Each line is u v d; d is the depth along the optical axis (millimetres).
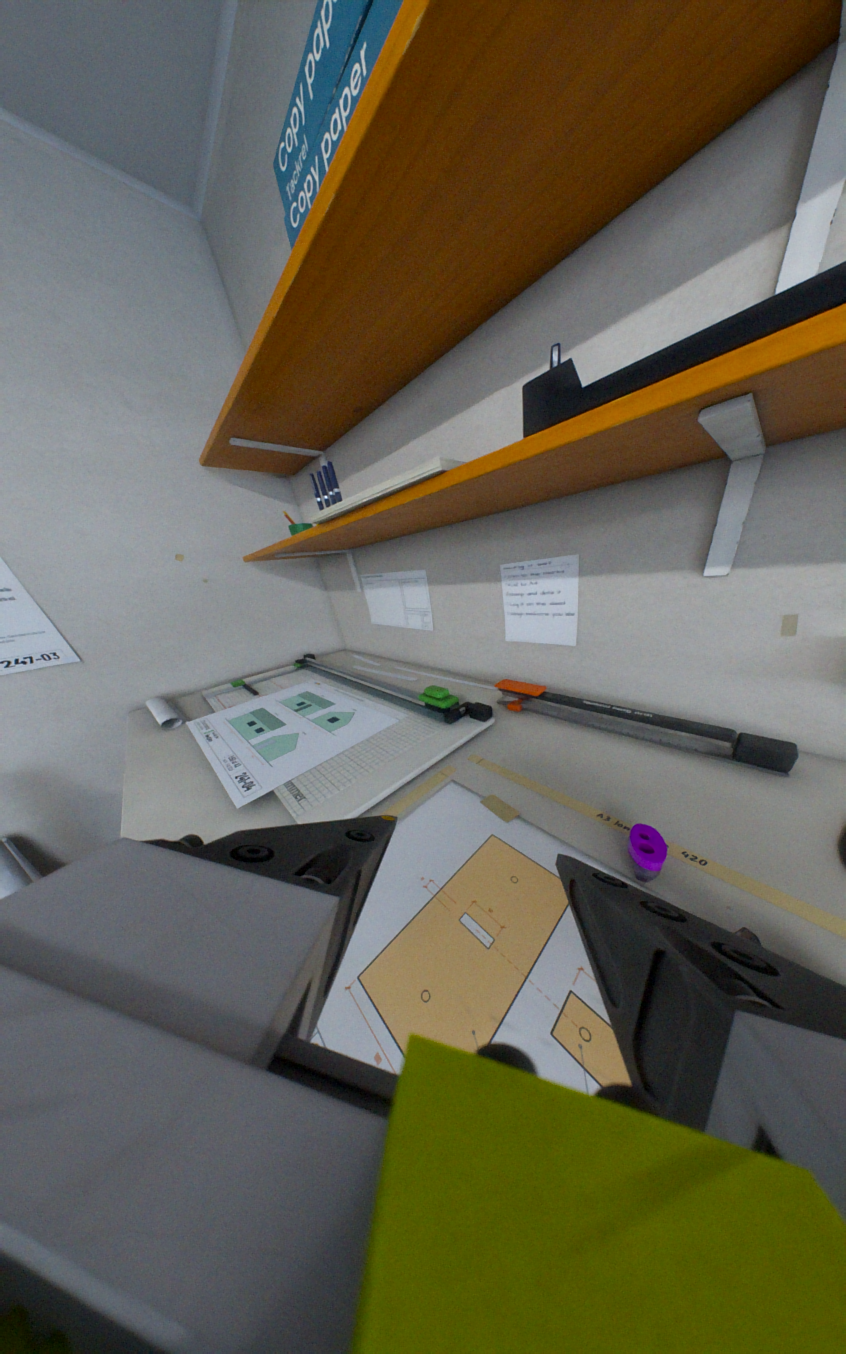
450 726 544
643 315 335
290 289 352
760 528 346
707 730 409
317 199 281
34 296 616
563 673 610
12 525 663
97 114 560
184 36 492
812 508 316
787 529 333
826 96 225
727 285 292
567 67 215
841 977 202
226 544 928
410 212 290
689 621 430
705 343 171
